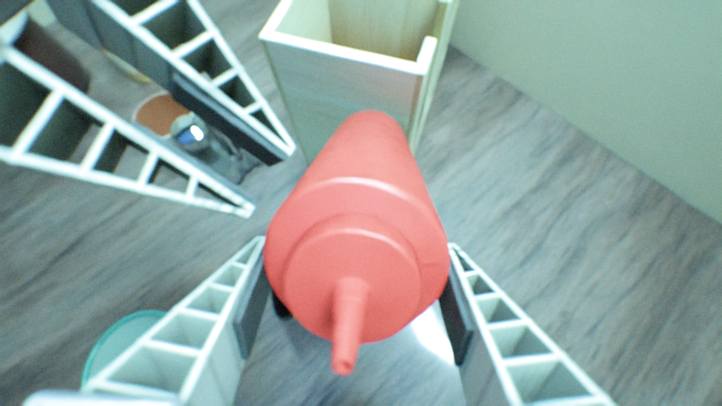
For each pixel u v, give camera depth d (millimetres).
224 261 403
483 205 425
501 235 407
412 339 359
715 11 290
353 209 82
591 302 370
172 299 385
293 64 230
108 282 396
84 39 80
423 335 360
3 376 354
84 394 53
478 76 522
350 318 67
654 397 329
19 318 381
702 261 386
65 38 591
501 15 450
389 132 157
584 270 385
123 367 62
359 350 356
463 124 482
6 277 402
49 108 57
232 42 573
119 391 56
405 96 221
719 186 378
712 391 329
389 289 79
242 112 77
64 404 50
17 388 349
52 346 366
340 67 217
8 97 60
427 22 275
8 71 56
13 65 56
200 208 435
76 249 415
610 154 453
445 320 93
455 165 452
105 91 532
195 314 72
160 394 56
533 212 419
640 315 362
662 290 373
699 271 381
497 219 416
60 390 347
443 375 343
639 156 429
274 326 369
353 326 66
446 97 505
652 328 356
